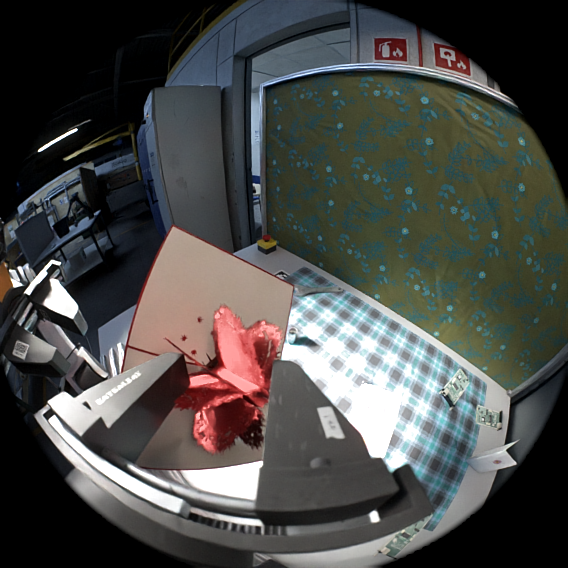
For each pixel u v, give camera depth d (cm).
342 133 42.4
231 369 12.7
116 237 287.2
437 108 19.8
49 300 6.9
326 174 54.8
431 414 32.5
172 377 8.6
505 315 28.1
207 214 135.7
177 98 63.3
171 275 15.3
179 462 10.9
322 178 56.7
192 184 112.3
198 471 24.0
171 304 15.0
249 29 32.5
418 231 42.8
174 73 94.0
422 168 32.9
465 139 19.7
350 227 59.4
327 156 50.6
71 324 8.0
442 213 35.0
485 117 11.4
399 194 41.7
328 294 67.7
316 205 64.7
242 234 160.0
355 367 46.0
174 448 11.2
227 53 53.3
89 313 134.8
